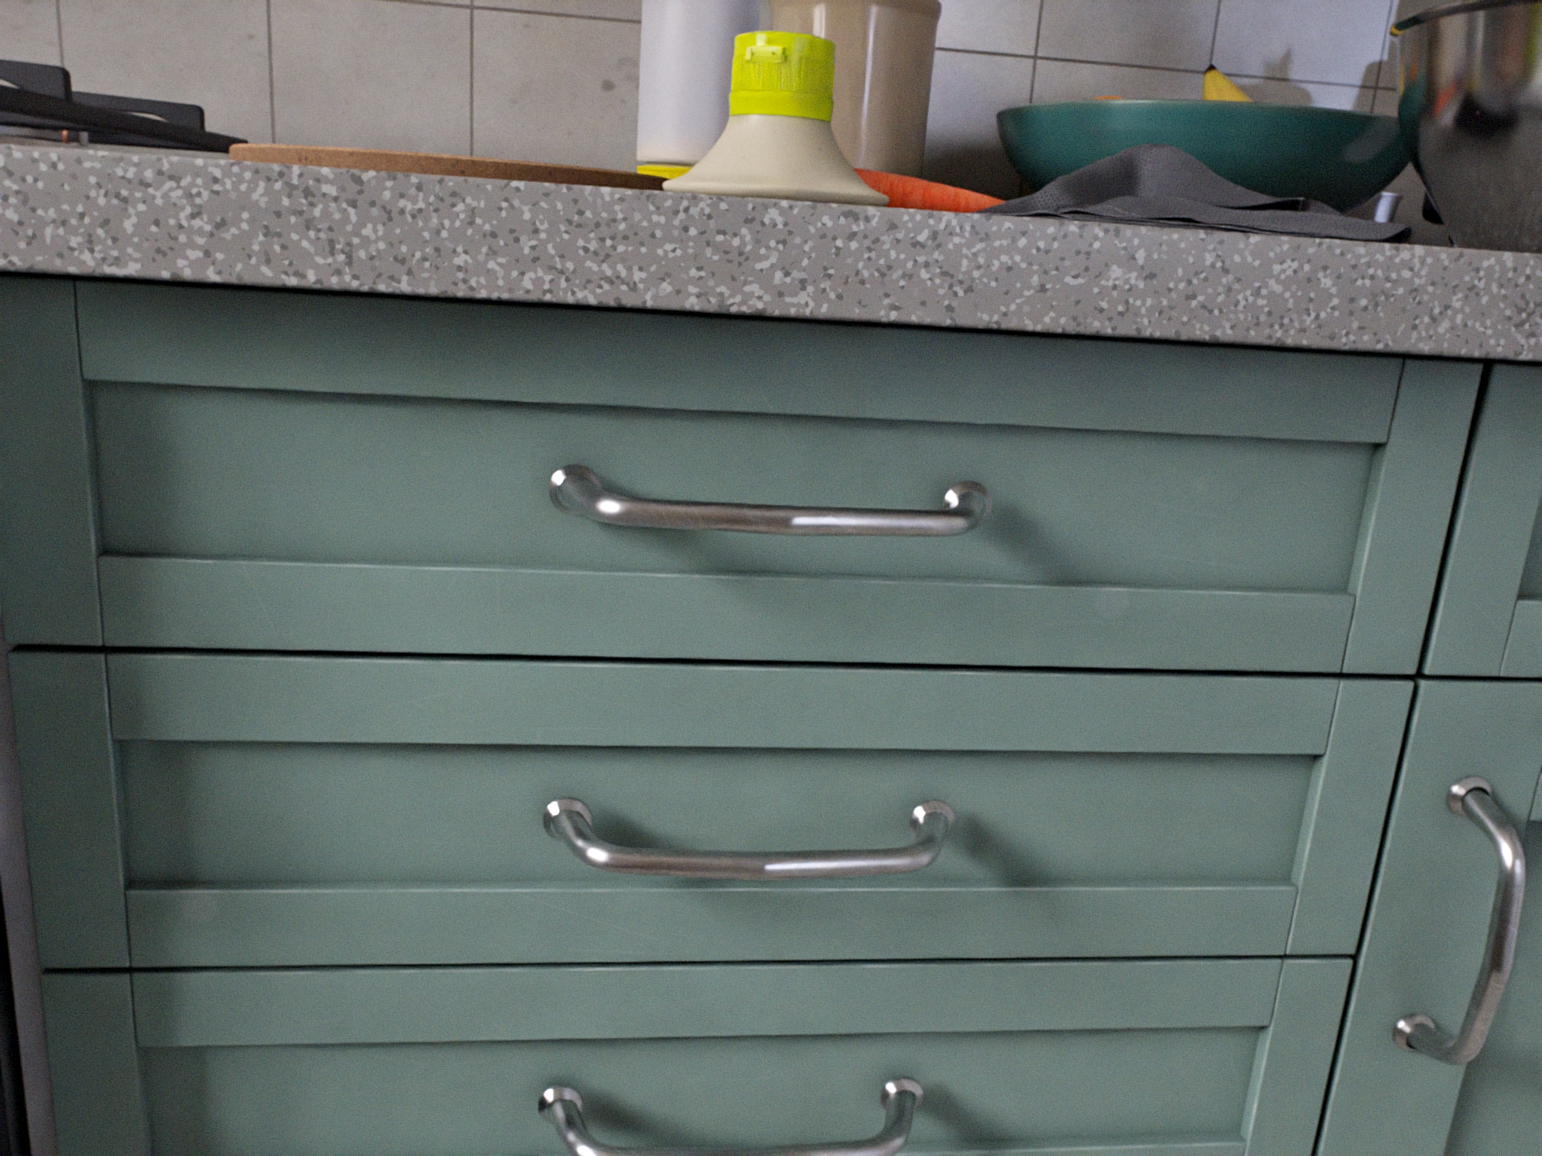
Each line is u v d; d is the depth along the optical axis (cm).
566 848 54.6
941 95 101.8
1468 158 60.0
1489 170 59.4
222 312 46.1
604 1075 58.0
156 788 51.7
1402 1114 63.4
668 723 52.8
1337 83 105.4
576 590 50.7
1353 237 48.4
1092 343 50.4
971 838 56.9
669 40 70.6
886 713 53.8
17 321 45.4
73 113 61.3
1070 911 57.7
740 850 55.7
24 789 50.2
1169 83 103.8
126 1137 55.0
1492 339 48.2
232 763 51.7
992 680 54.0
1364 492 54.5
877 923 56.7
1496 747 58.0
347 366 47.2
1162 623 54.2
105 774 50.4
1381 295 47.2
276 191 41.5
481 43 96.7
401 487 49.5
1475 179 60.4
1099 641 54.1
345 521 49.6
